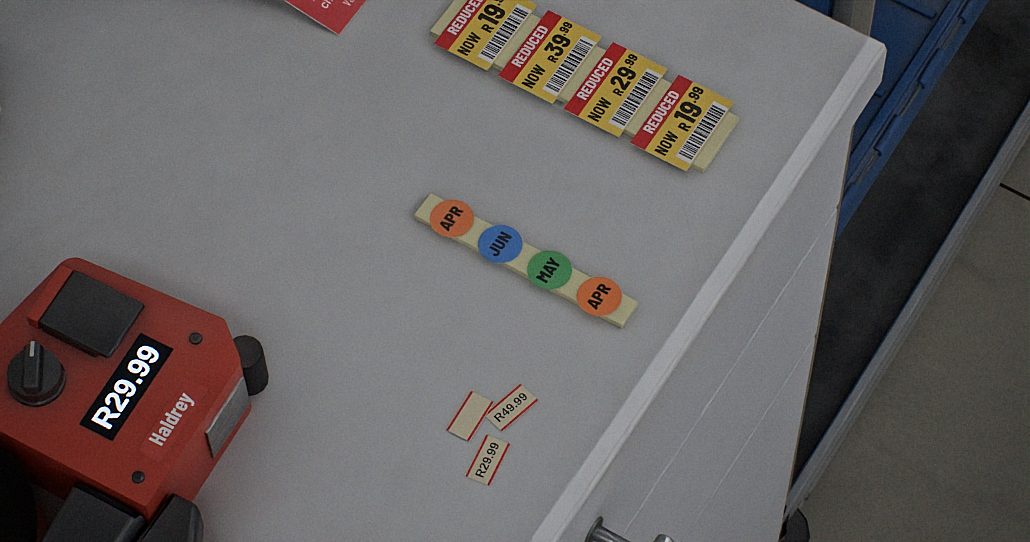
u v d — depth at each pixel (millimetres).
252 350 1103
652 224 1174
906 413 2127
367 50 1229
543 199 1183
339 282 1161
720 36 1230
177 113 1211
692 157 1188
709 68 1220
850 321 2001
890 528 2071
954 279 2195
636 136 1195
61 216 1182
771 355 1383
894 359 2154
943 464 2101
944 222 2048
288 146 1200
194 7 1244
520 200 1182
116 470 1063
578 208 1180
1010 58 2132
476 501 1102
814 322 1452
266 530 1096
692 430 1292
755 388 1386
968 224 2033
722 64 1221
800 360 1471
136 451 1068
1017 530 2067
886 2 1851
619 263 1164
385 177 1190
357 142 1201
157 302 1106
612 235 1172
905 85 1805
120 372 1087
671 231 1172
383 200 1184
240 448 1117
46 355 1083
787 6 1239
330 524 1097
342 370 1137
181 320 1101
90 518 1058
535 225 1175
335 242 1172
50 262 1169
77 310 1095
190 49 1231
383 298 1156
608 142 1198
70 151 1201
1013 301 2182
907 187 2066
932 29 1832
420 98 1213
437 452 1115
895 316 2003
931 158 2081
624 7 1240
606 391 1129
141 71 1225
